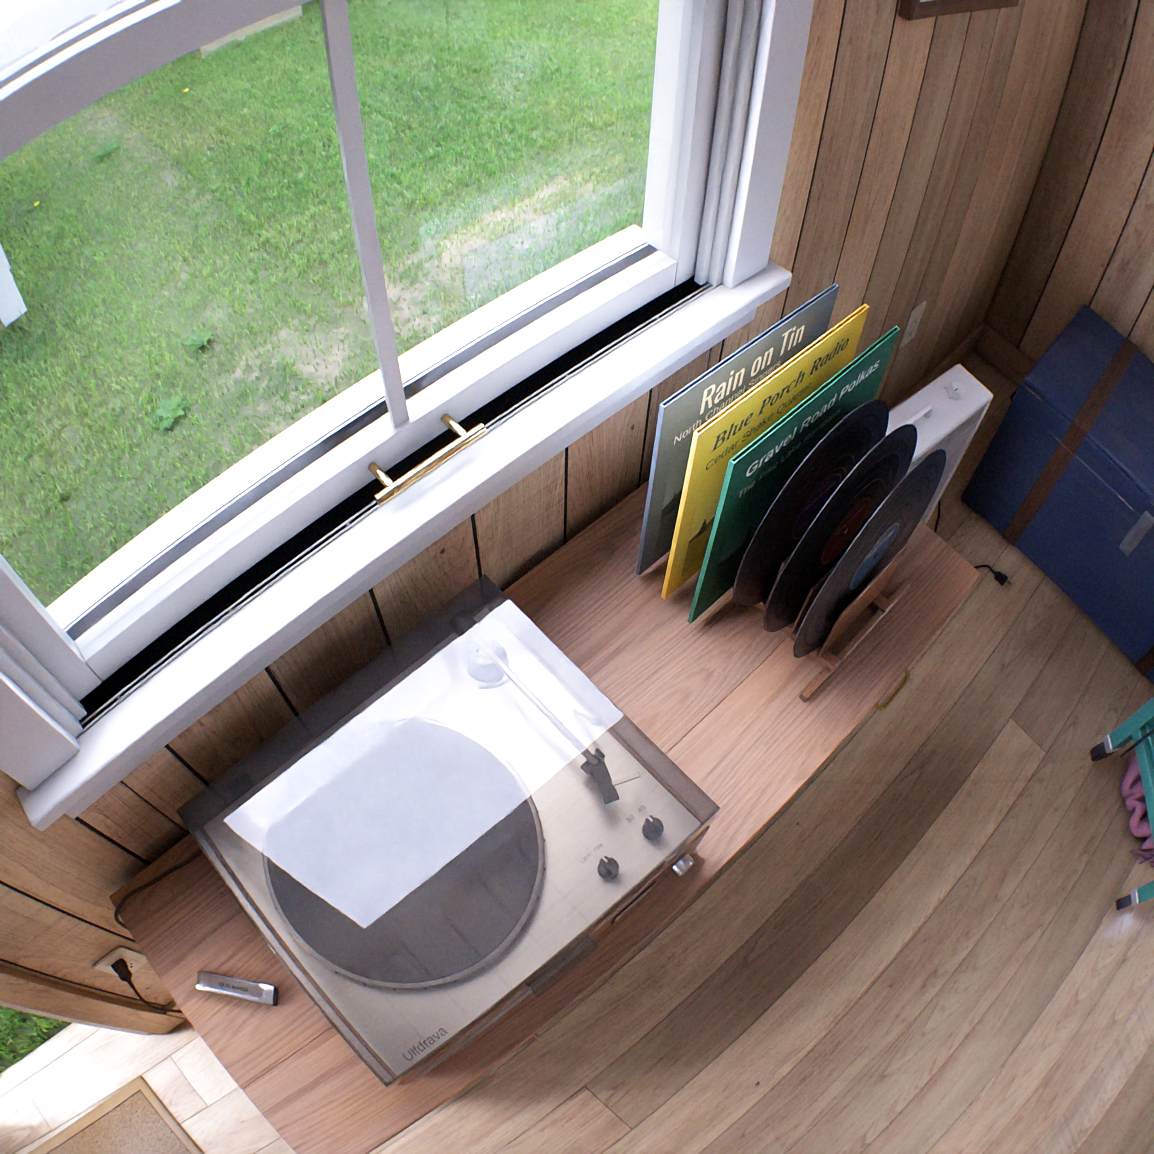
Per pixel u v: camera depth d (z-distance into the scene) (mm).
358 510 839
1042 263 1945
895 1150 1224
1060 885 1503
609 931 900
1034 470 1765
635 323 979
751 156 848
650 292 981
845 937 1486
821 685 1059
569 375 934
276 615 777
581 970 876
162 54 394
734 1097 1321
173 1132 1216
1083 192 1685
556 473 1055
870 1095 1300
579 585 1133
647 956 1481
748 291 1016
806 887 1545
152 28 373
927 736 1706
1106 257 1746
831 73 856
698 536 1030
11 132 350
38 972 893
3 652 576
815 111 894
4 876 726
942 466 963
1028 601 1880
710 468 913
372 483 856
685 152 847
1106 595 1753
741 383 945
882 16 833
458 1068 810
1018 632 1835
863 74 903
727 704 1047
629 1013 1421
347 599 881
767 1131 1277
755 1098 1318
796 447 923
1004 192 1643
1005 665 1791
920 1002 1399
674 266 978
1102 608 1784
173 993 832
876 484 960
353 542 819
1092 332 1755
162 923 879
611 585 1134
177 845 934
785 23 709
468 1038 766
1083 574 1790
